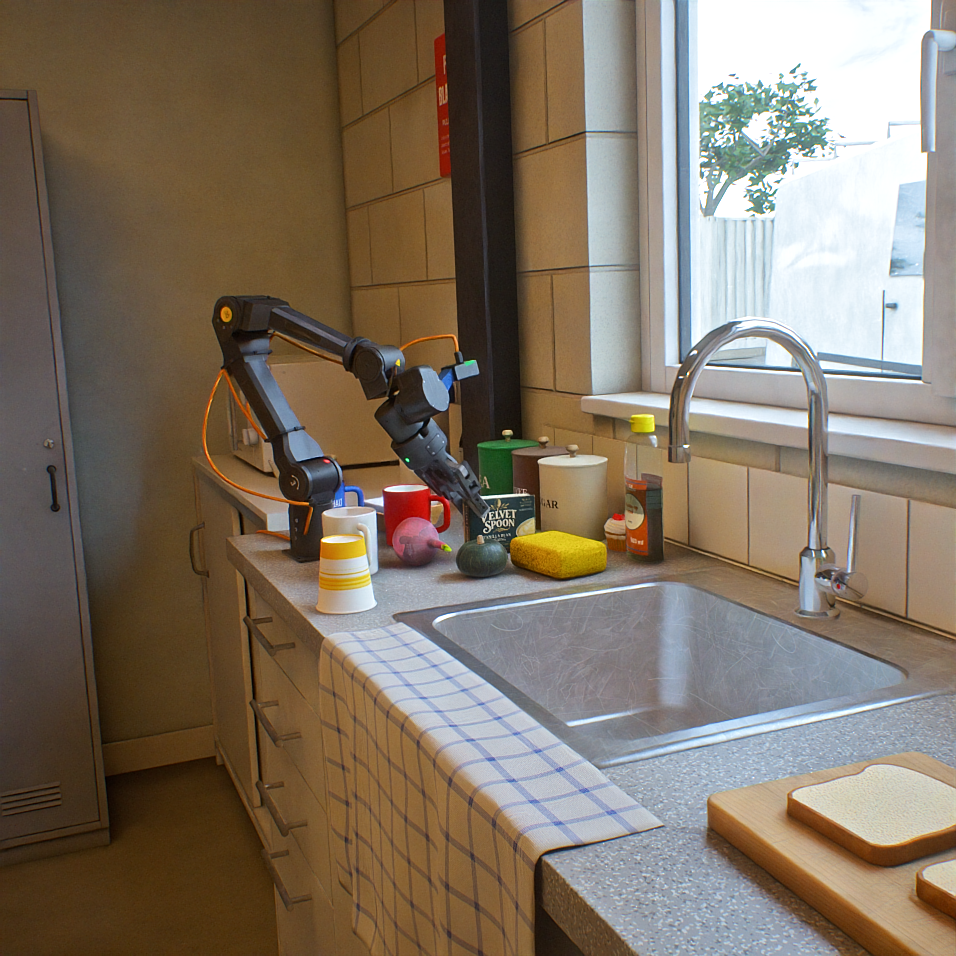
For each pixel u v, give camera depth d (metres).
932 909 0.676
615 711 1.523
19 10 2.896
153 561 3.206
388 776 1.126
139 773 3.230
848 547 1.283
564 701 1.492
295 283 3.258
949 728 1.003
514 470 1.939
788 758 0.952
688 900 0.737
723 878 0.763
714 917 0.716
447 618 1.417
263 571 1.701
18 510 2.616
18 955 2.340
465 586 1.564
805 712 1.046
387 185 2.912
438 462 1.667
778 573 1.530
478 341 2.186
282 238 3.227
